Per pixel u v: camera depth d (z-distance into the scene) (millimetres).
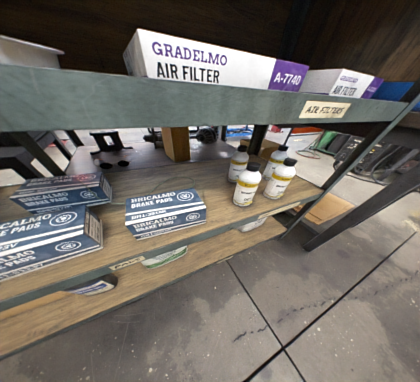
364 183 1652
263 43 511
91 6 325
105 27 352
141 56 185
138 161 755
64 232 270
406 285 743
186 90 135
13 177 1321
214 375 470
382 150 1534
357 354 529
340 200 995
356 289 712
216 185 576
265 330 567
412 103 341
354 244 936
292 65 269
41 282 265
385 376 490
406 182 443
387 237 1003
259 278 727
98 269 291
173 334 542
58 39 337
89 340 516
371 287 724
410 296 701
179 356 498
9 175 1343
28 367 460
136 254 320
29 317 474
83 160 725
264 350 523
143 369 471
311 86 311
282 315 609
